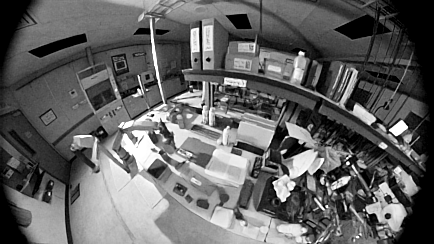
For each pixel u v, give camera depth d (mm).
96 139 305
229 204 420
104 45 1010
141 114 2827
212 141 832
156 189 1046
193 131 909
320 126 632
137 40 1833
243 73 420
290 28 1060
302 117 868
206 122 1015
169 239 529
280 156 662
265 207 323
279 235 213
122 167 505
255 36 2286
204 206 398
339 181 235
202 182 538
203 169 616
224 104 1429
